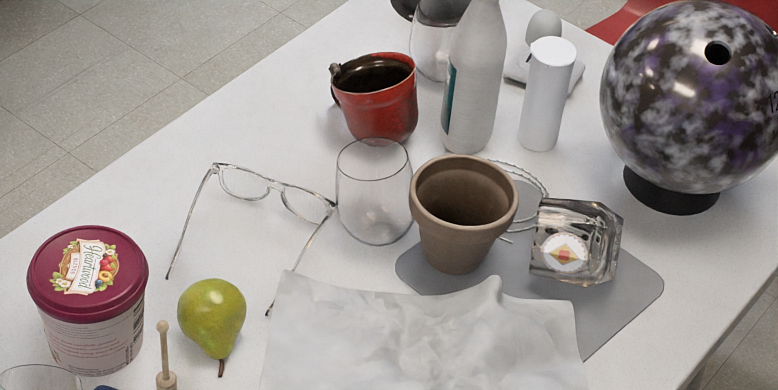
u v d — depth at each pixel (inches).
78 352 51.09
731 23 55.89
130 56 110.91
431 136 63.56
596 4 120.68
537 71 60.27
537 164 62.74
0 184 99.59
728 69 54.85
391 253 58.12
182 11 115.59
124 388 52.12
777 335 94.85
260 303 55.61
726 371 92.23
